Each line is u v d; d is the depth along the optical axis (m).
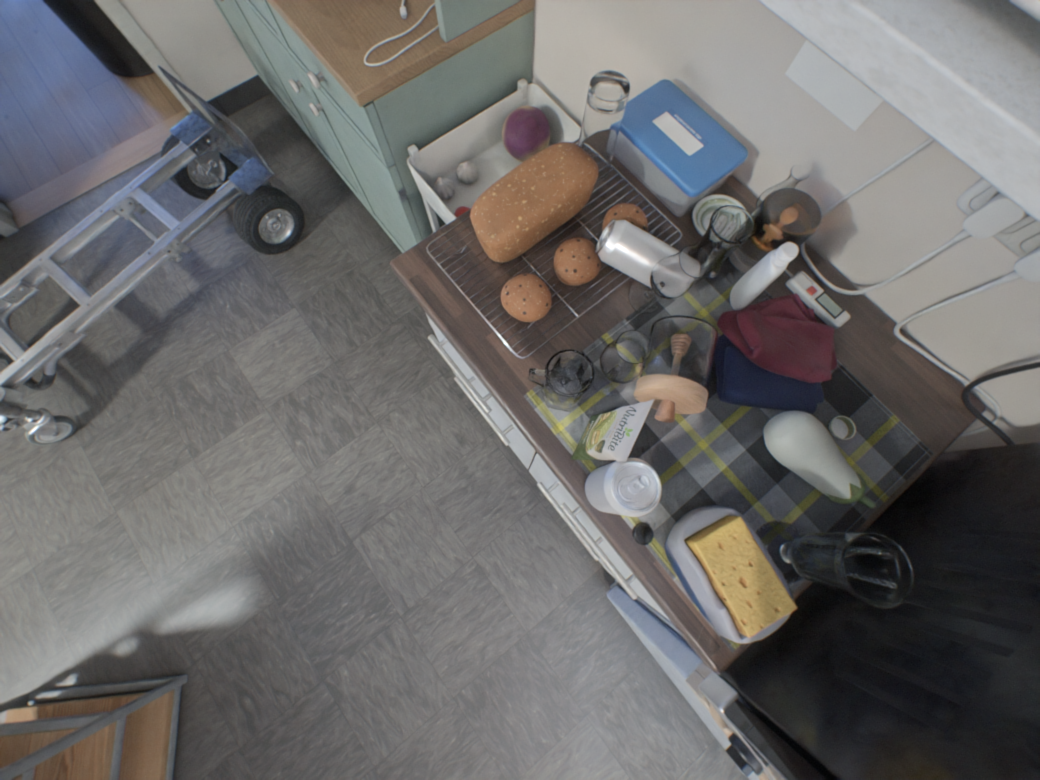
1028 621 0.365
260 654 1.341
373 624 1.364
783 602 0.457
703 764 1.271
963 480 0.571
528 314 0.620
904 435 0.621
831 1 0.192
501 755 1.274
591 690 1.320
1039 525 0.436
